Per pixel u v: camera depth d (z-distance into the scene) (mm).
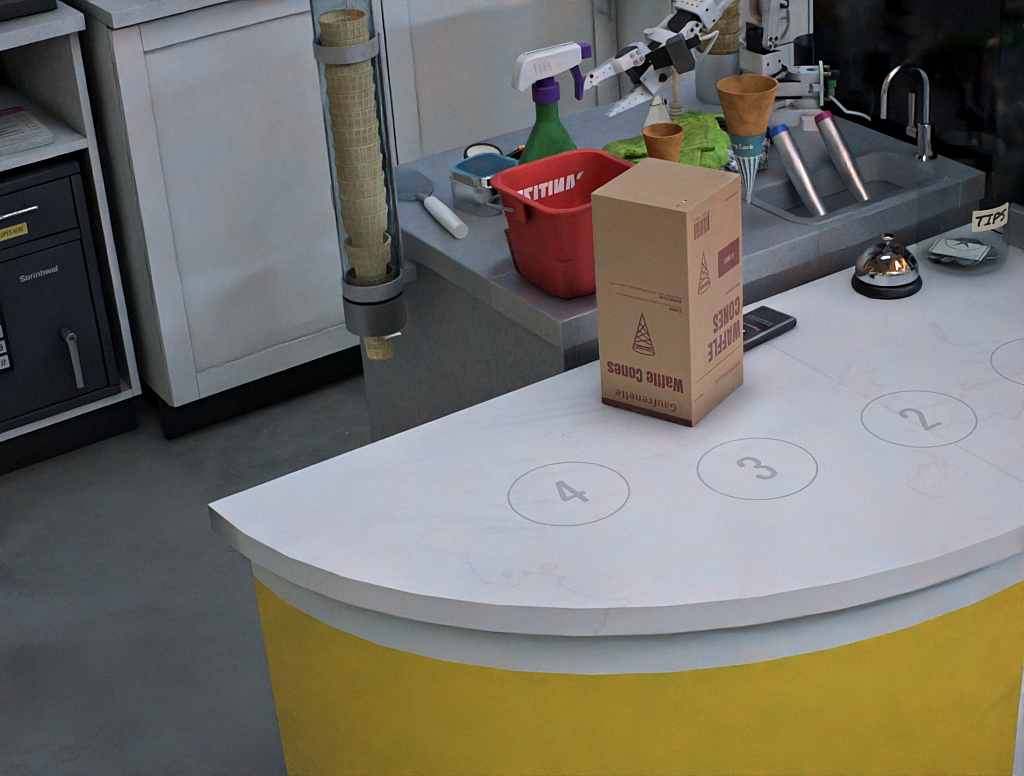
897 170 2358
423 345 2319
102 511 3444
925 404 1882
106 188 3505
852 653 1703
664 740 1716
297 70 3451
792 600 1612
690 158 2292
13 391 3478
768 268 2141
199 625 3092
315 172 3557
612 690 1690
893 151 2368
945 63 2324
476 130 3731
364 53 2084
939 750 1807
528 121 3795
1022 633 1797
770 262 2139
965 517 1689
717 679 1686
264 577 1842
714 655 1672
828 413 1879
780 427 1860
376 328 2241
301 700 1879
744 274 2123
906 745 1782
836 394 1913
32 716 2893
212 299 3535
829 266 2203
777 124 2479
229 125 3415
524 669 1693
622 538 1699
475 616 1633
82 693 2941
